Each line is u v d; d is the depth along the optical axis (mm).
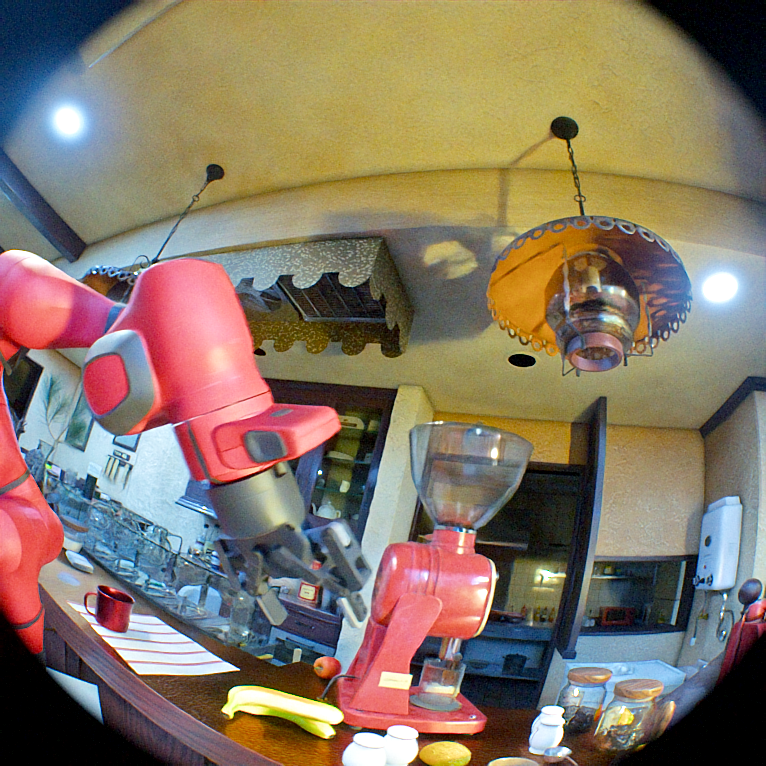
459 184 1290
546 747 391
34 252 2331
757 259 860
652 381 1698
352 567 293
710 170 942
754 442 1319
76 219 1906
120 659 432
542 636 3368
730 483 1513
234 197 1663
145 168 1512
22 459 417
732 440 1575
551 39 776
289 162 1441
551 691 1593
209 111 1216
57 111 1102
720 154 863
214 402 279
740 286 993
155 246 1721
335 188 1466
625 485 2051
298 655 889
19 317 318
